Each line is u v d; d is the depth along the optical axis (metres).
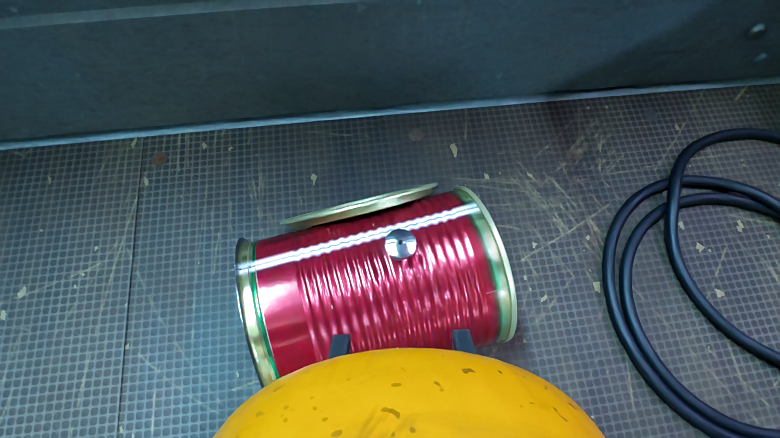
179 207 0.289
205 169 0.300
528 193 0.302
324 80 0.286
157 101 0.284
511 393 0.066
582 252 0.287
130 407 0.244
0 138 0.297
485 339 0.209
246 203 0.292
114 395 0.246
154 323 0.261
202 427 0.242
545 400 0.068
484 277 0.195
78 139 0.307
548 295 0.276
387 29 0.252
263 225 0.287
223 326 0.262
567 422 0.065
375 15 0.241
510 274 0.195
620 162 0.313
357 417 0.060
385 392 0.064
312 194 0.296
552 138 0.319
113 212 0.286
